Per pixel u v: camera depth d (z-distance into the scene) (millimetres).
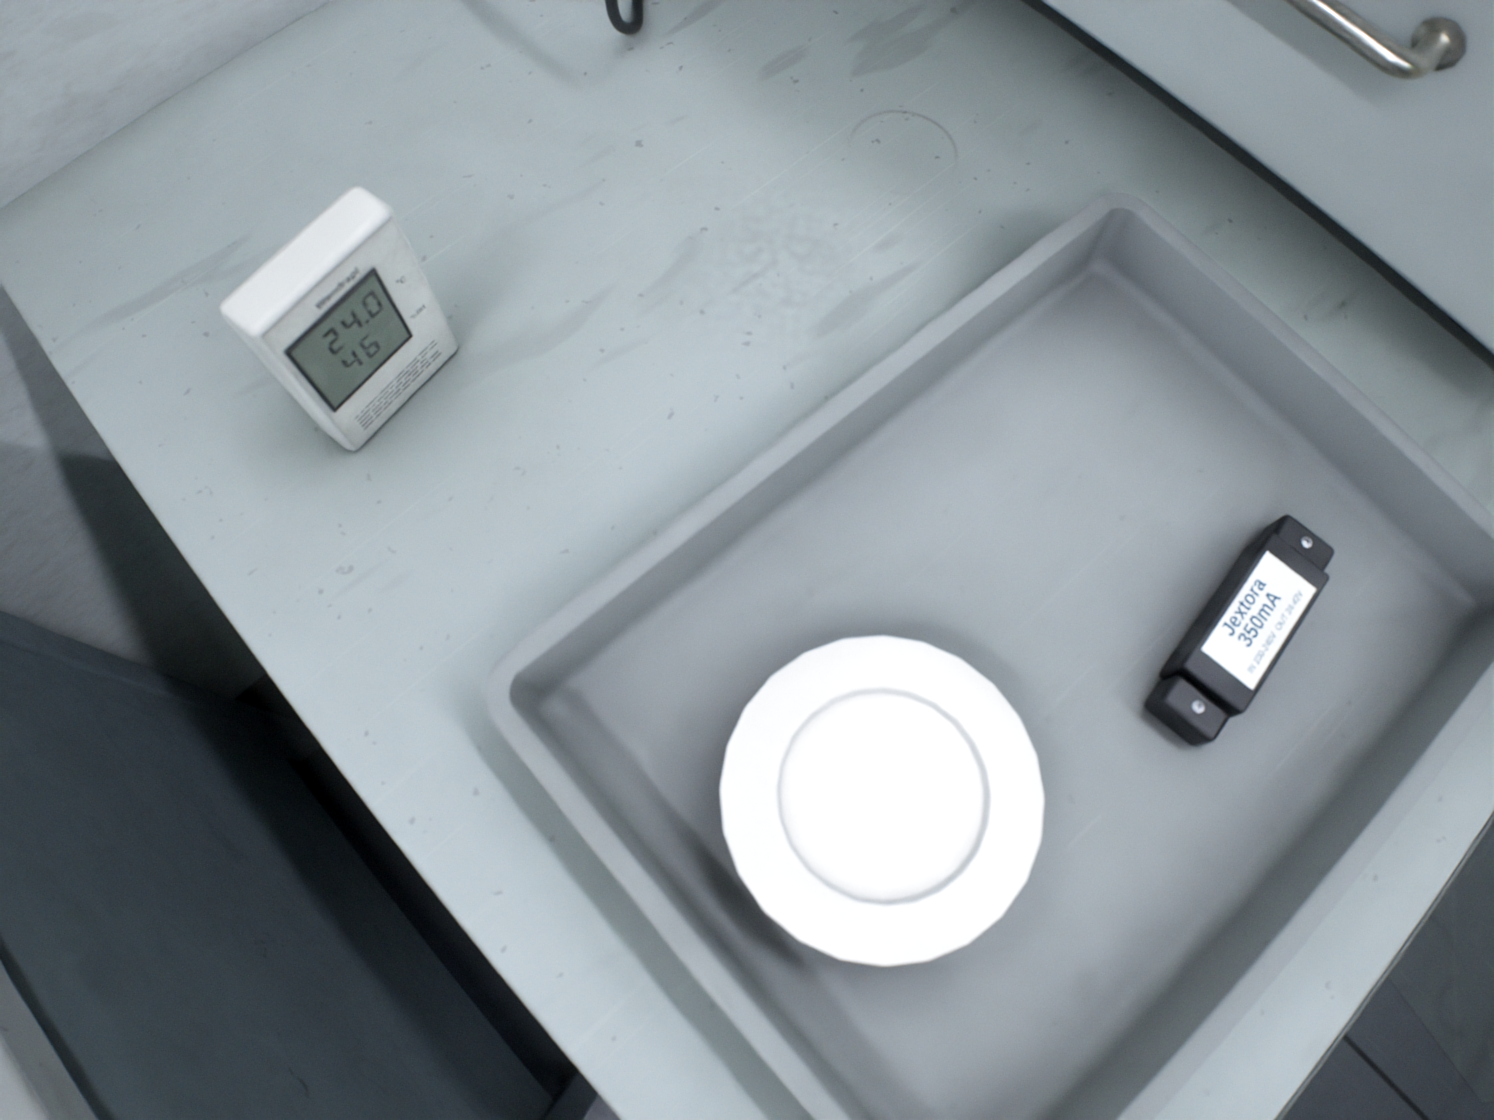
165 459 398
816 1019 328
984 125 478
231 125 464
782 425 413
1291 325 442
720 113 474
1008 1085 321
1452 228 387
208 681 967
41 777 522
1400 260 417
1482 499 413
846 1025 327
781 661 372
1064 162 471
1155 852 351
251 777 840
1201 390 422
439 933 1066
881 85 485
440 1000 827
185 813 663
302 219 444
